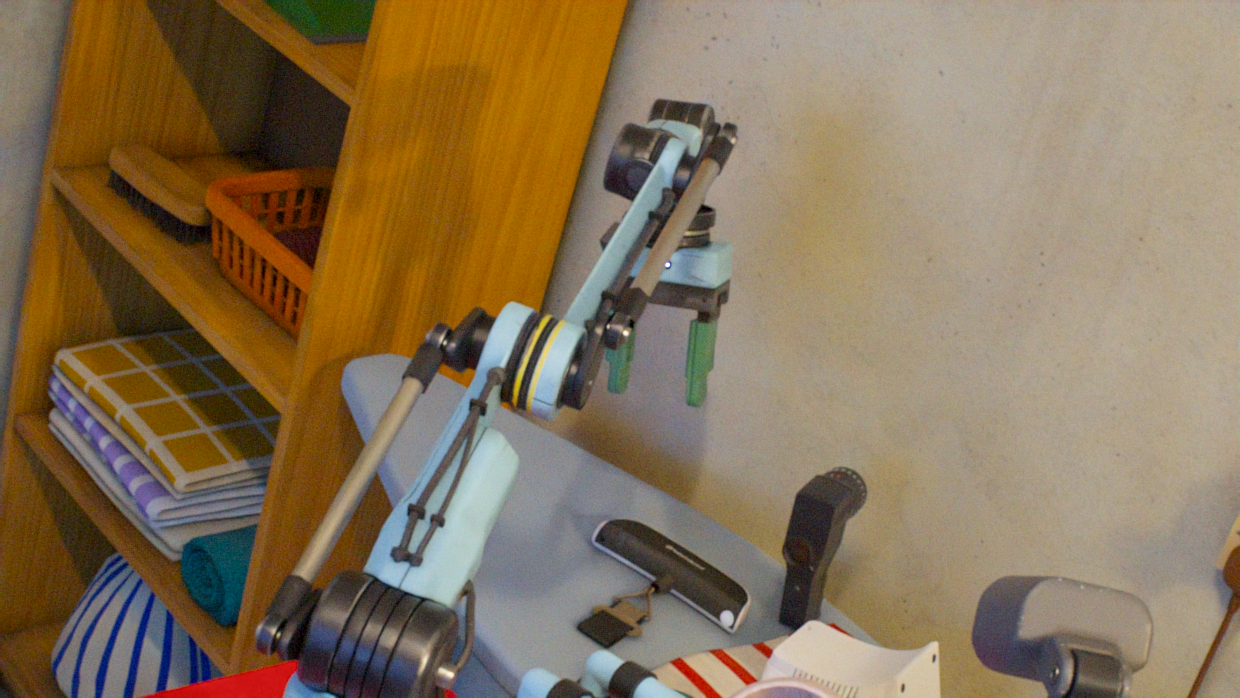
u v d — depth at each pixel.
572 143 2.188
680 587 1.858
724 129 1.618
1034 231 1.830
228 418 2.506
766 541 2.118
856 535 2.028
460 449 1.378
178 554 2.426
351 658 1.273
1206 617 1.746
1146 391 1.765
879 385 1.983
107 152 2.490
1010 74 1.826
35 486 2.684
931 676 1.761
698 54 2.100
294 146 2.582
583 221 2.256
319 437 2.171
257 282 2.270
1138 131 1.737
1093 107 1.767
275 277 2.309
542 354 1.431
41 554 2.751
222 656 2.302
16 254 2.532
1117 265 1.771
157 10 2.431
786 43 2.013
